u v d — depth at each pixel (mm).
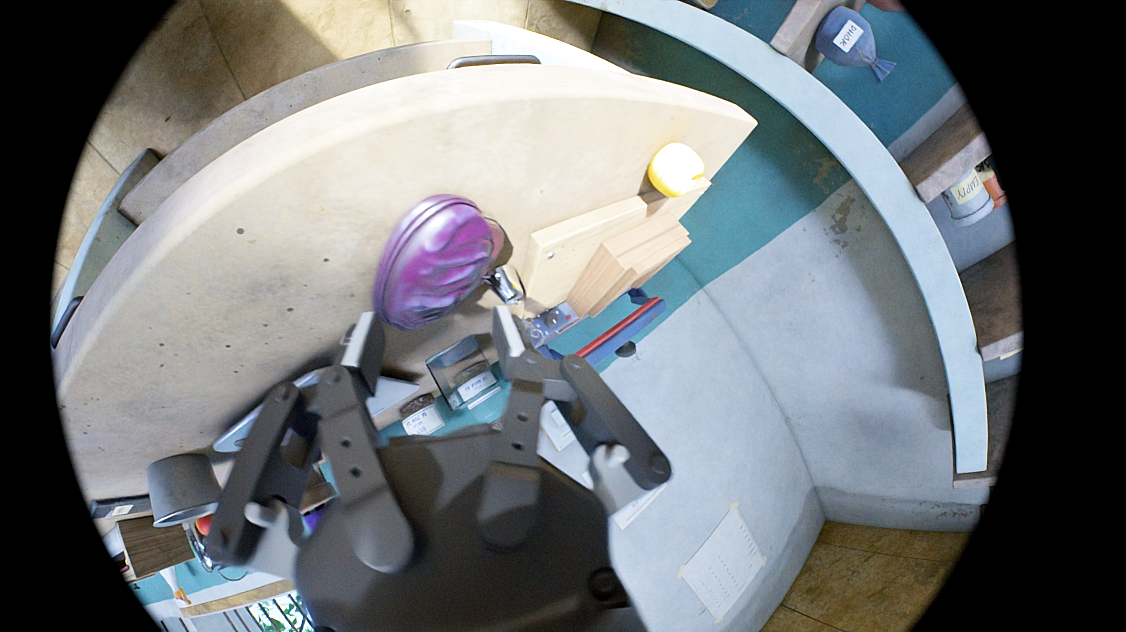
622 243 259
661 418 670
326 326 130
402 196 96
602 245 256
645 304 448
